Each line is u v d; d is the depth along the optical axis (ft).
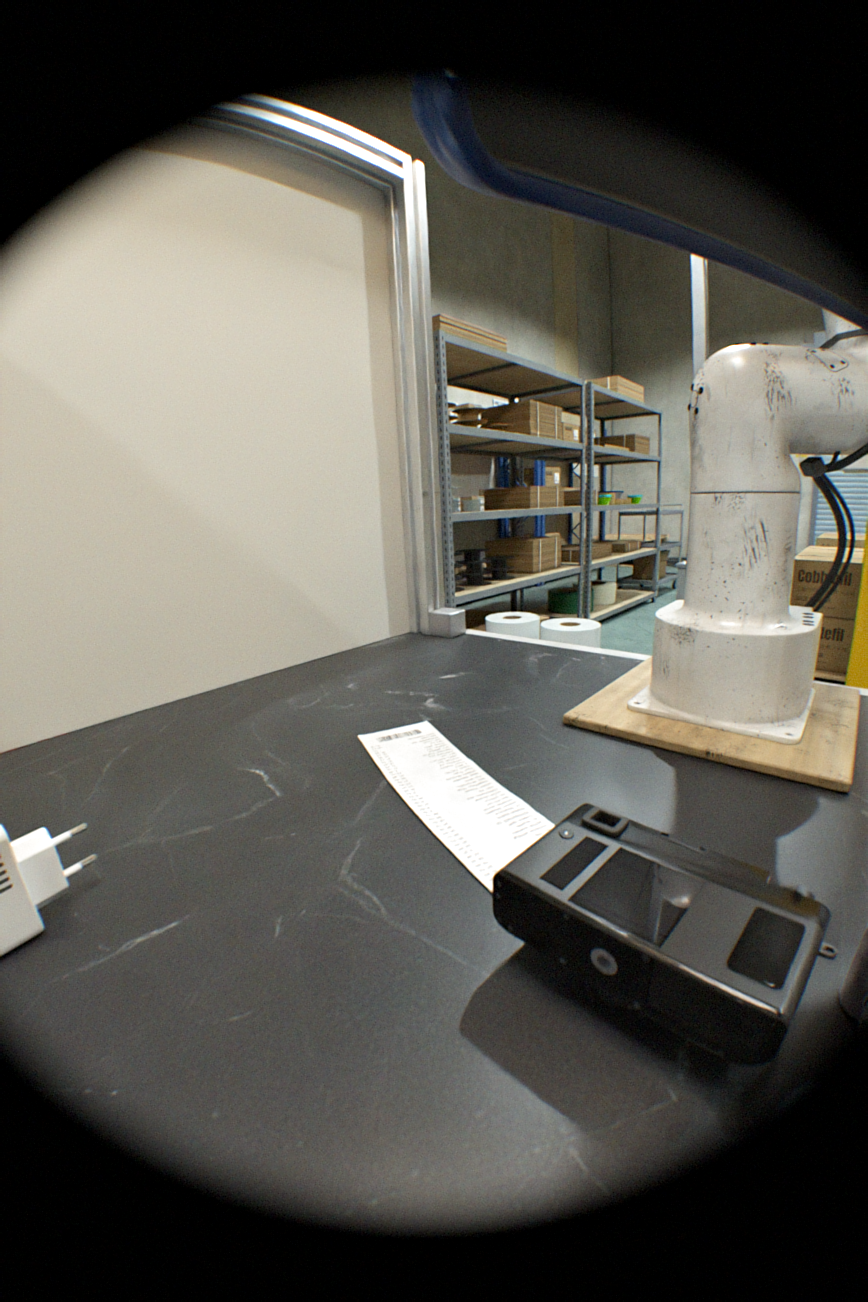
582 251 23.196
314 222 1.787
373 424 2.166
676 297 23.657
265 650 1.947
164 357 1.506
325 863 0.868
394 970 0.646
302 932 0.716
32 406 1.268
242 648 1.875
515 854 0.862
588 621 6.691
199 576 1.716
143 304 1.425
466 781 1.107
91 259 1.284
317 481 2.005
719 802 0.967
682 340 24.084
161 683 1.672
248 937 0.708
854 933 0.614
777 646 1.127
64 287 1.253
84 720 1.505
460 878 0.815
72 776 1.202
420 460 2.224
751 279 21.142
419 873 0.832
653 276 24.070
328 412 1.991
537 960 0.648
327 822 0.987
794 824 0.872
